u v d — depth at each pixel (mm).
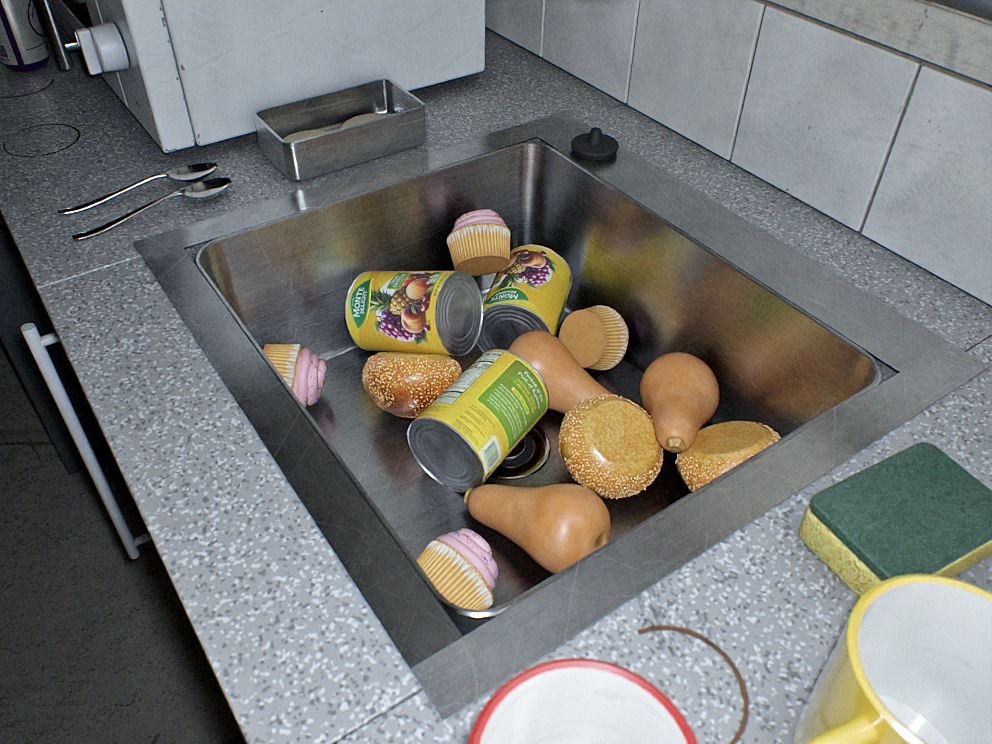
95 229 690
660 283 741
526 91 907
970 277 634
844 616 433
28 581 1482
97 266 656
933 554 423
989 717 351
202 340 588
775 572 452
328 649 416
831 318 615
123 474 499
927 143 623
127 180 755
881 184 667
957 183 615
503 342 788
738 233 699
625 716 321
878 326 609
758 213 726
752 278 651
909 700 388
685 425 641
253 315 741
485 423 655
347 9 782
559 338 791
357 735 384
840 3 651
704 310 706
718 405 732
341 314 798
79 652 1382
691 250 695
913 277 658
